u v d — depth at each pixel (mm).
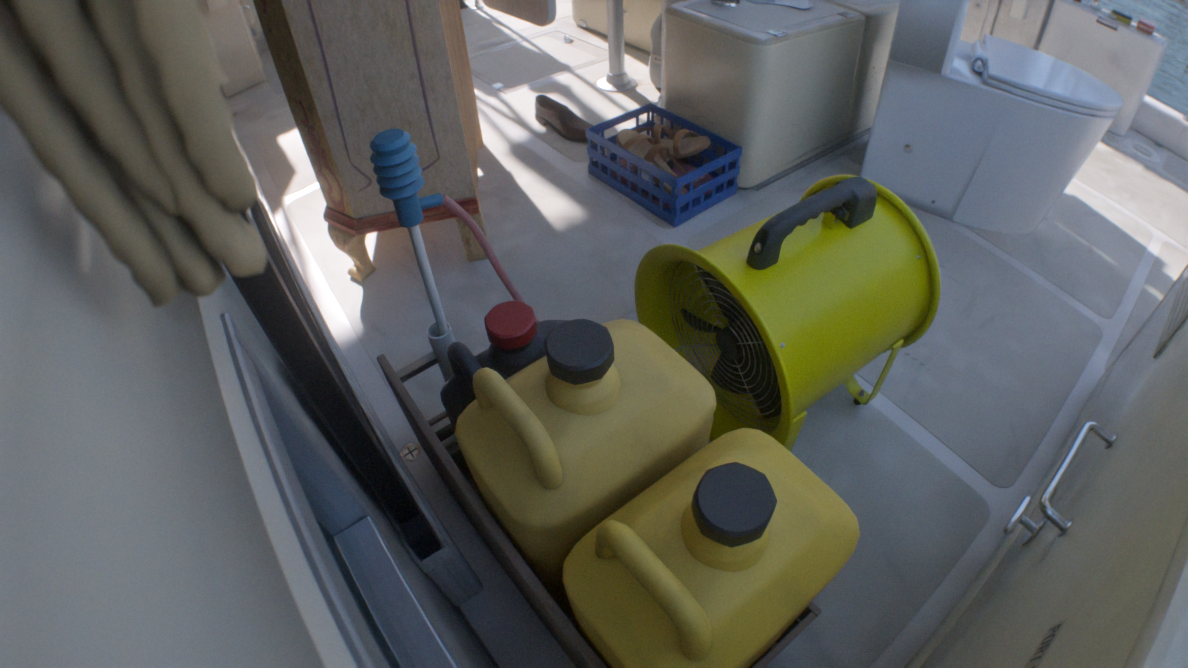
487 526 679
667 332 1066
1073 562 447
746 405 967
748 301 749
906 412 1104
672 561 498
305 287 1174
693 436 659
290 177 1828
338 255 1517
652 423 623
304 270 1487
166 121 107
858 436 1075
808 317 805
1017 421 1066
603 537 477
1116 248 1432
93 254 149
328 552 250
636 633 483
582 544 554
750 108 1429
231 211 143
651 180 1489
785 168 1663
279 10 923
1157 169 1768
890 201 914
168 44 86
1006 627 488
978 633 565
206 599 115
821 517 524
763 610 483
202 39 93
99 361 122
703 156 1641
